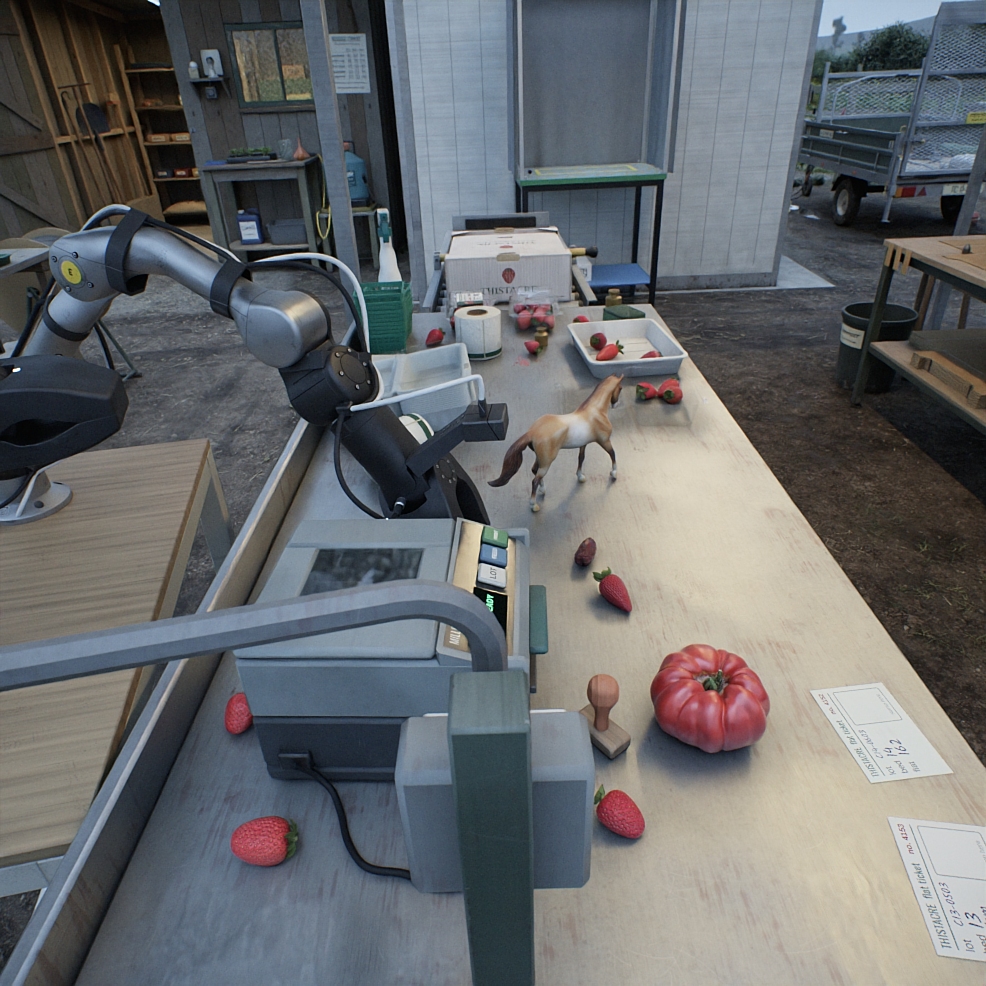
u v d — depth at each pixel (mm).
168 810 604
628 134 4546
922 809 579
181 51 5581
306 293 732
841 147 6601
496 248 2009
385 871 543
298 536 675
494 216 2998
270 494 957
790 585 832
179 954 504
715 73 4391
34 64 6076
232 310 713
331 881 545
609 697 607
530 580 858
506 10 4092
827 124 6865
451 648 541
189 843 577
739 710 605
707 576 852
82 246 711
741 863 545
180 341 4503
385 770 608
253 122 5836
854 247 6023
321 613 302
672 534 931
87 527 944
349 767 610
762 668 720
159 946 509
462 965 490
